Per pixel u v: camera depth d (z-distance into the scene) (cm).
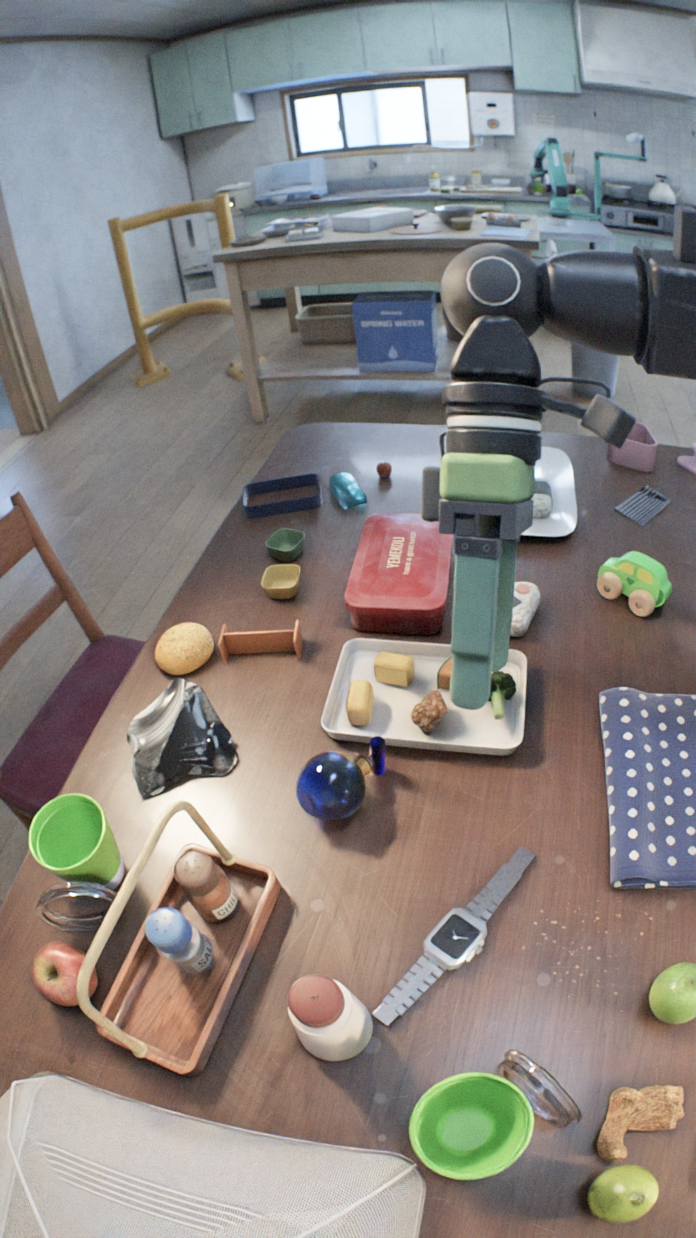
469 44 293.1
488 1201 32.9
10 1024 45.5
